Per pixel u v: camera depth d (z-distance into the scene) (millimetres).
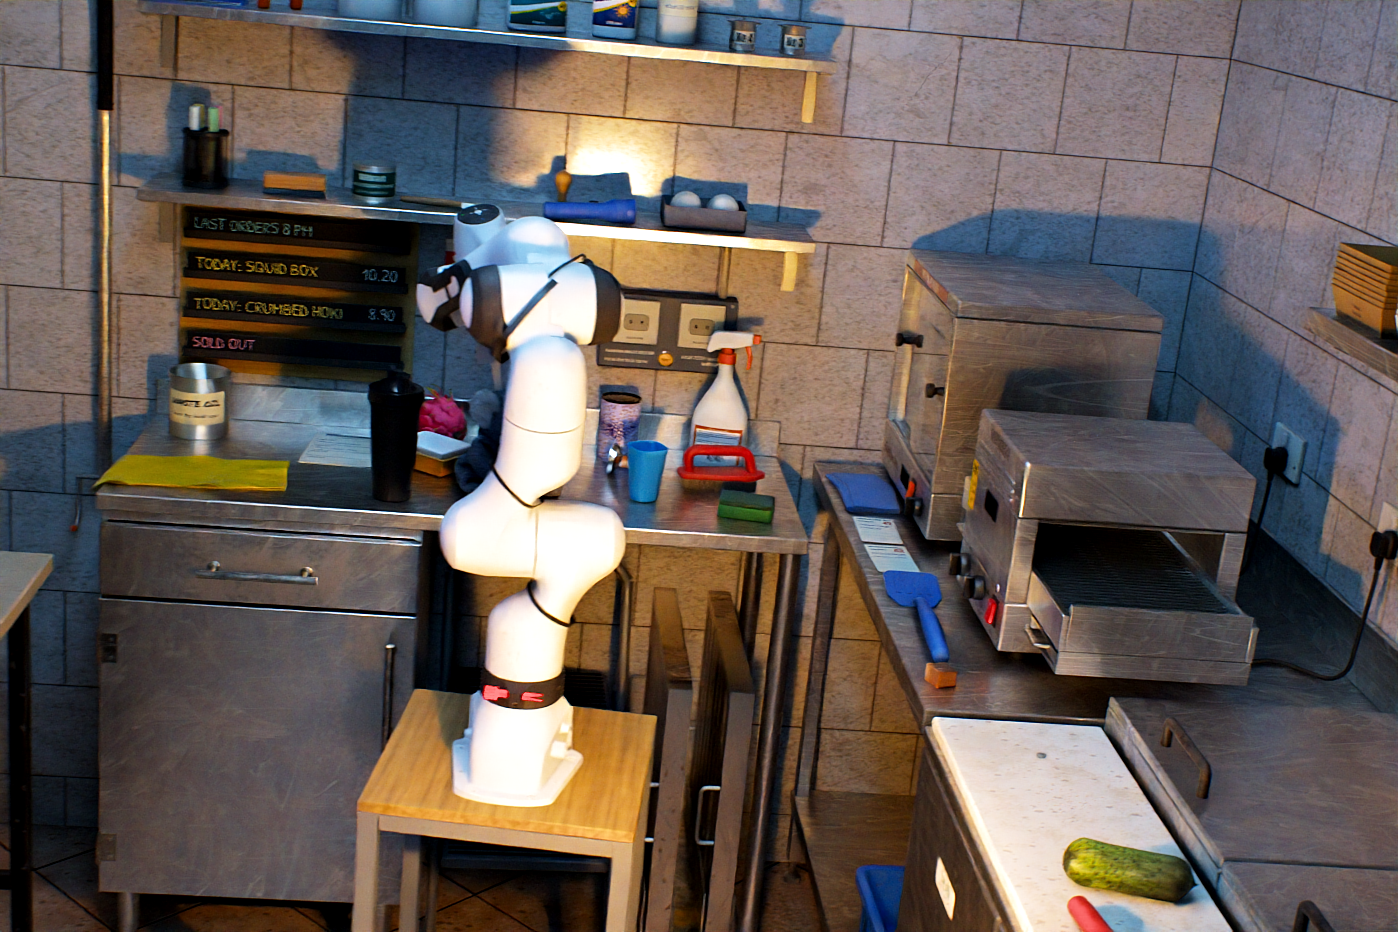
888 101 3449
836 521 3315
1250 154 3339
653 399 3594
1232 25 3447
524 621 2546
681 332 3495
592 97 3413
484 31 3172
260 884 3314
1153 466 2660
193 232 3390
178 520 3126
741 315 3553
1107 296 3185
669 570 3700
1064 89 3464
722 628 3522
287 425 3525
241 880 3310
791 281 3529
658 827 3310
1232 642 2534
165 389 3506
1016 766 2383
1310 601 2924
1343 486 2873
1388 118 2811
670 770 3278
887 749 3848
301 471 3267
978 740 2449
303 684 3205
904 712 3825
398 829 2499
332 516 3099
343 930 3509
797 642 3763
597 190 3465
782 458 3644
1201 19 3440
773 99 3435
